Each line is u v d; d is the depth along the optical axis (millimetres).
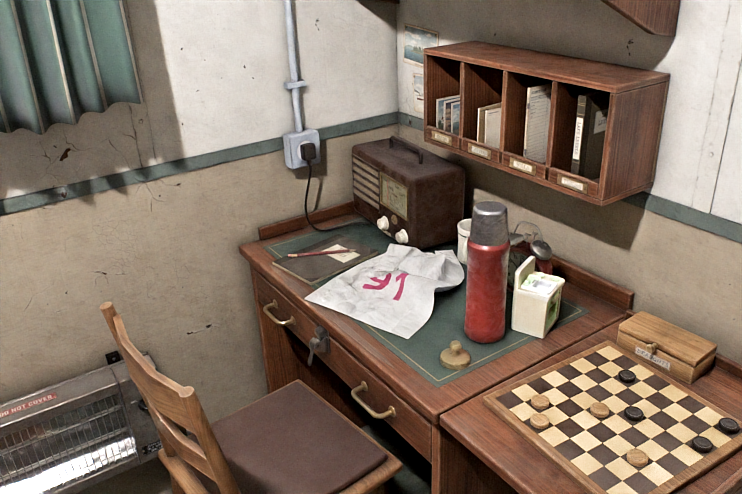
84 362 1538
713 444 955
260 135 1590
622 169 1117
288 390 1581
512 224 1544
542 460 962
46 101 1170
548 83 1228
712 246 1128
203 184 1551
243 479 1327
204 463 1108
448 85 1463
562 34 1267
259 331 1777
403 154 1625
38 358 1471
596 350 1177
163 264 1565
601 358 1155
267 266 1551
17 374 1456
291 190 1697
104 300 1512
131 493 1749
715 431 979
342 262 1537
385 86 1747
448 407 1078
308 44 1575
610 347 1183
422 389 1120
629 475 910
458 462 1173
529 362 1176
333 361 1405
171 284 1596
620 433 985
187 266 1604
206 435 1019
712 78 1044
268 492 1294
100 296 1503
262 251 1624
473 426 1033
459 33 1509
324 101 1657
